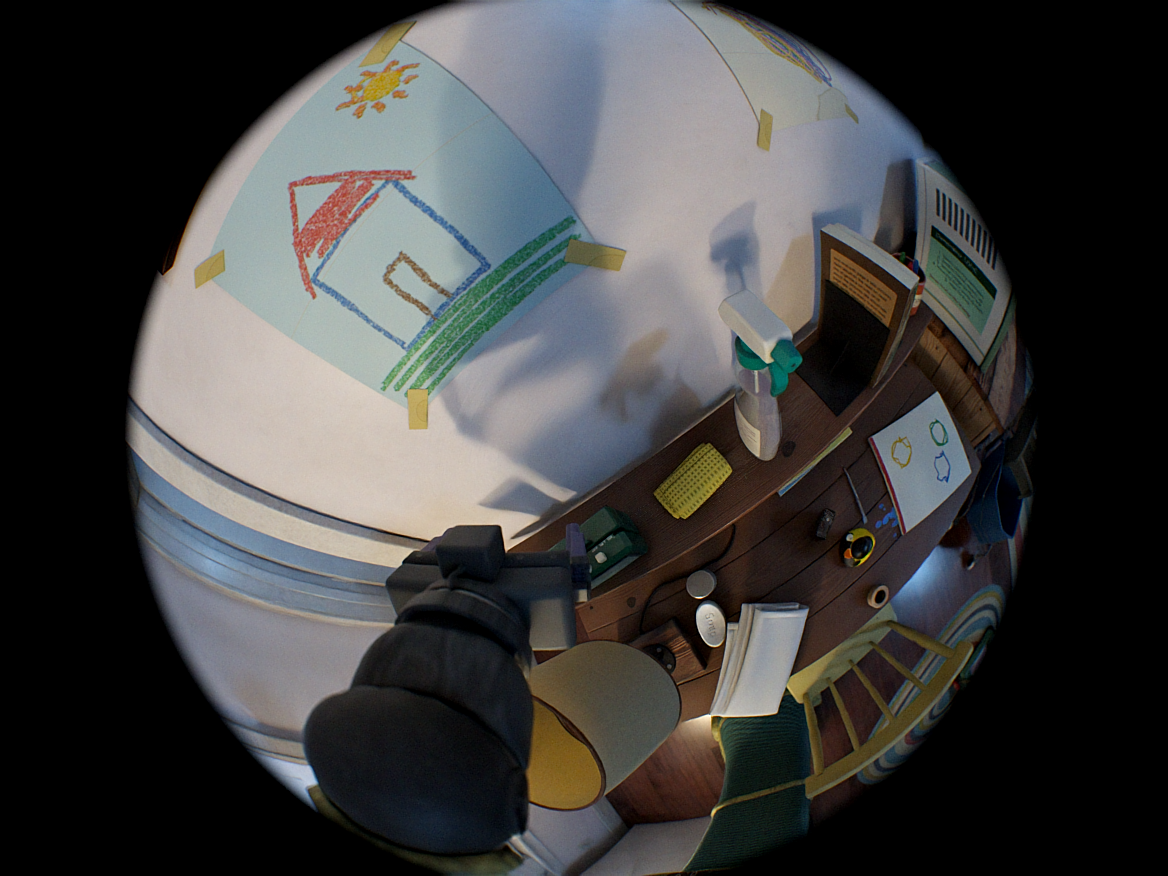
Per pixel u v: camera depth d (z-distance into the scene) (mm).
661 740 188
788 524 440
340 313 150
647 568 377
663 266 229
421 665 76
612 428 387
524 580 142
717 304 283
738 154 143
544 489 440
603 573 345
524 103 90
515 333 234
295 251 95
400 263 149
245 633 260
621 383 328
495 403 283
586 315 245
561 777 168
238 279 70
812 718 287
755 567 445
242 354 111
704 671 406
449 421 276
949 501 214
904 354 241
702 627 431
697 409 432
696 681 403
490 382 262
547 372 279
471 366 240
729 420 391
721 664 396
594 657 264
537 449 362
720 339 329
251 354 118
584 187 155
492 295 198
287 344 138
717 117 111
